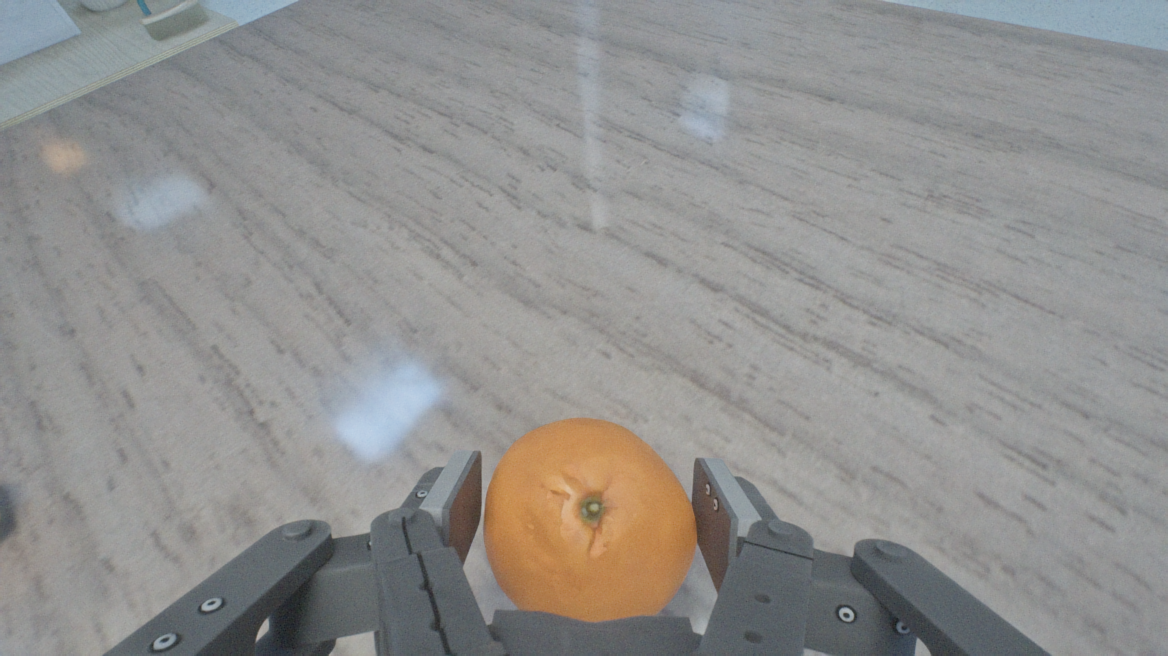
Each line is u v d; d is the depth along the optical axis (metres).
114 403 0.294
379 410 0.273
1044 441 0.228
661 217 0.342
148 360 0.312
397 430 0.265
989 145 0.352
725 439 0.244
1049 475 0.219
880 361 0.261
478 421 0.263
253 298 0.335
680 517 0.134
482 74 0.489
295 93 0.505
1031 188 0.324
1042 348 0.256
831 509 0.220
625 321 0.293
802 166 0.359
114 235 0.393
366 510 0.241
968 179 0.334
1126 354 0.249
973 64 0.414
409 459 0.254
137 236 0.389
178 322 0.329
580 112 0.431
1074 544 0.203
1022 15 1.979
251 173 0.426
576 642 0.077
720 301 0.294
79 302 0.350
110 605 0.226
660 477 0.138
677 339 0.281
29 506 0.260
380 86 0.495
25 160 0.478
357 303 0.323
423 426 0.265
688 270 0.311
